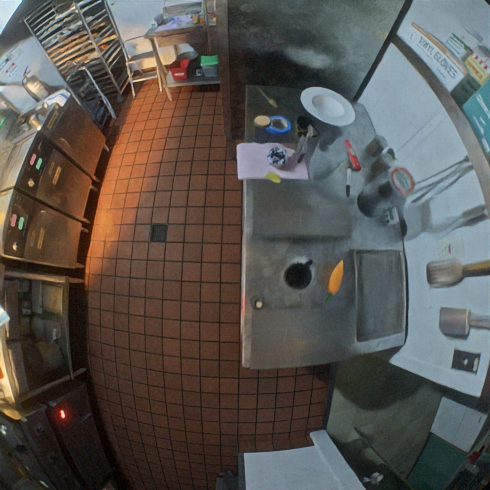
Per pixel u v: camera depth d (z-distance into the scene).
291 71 0.765
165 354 1.374
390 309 0.599
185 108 1.849
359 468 1.055
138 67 1.728
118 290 1.464
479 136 0.156
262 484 0.701
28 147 0.719
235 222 1.593
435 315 0.458
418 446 1.029
